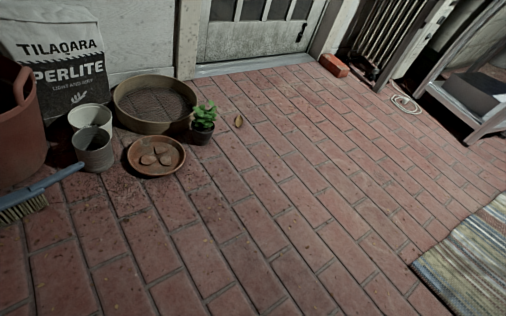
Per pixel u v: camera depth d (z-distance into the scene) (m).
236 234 0.832
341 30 1.771
